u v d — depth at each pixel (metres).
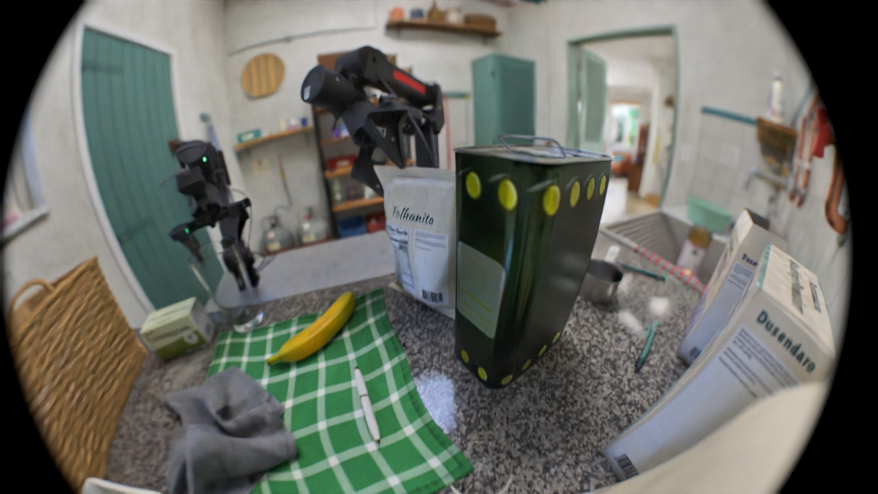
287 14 1.321
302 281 0.595
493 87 1.962
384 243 0.761
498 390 0.236
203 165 0.287
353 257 0.693
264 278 0.616
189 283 0.985
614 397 0.197
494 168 0.142
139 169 0.602
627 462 0.114
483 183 0.155
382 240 0.782
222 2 0.924
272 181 2.105
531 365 0.258
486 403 0.226
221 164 0.517
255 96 1.641
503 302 0.177
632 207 3.414
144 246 0.652
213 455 0.115
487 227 0.166
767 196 0.423
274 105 1.761
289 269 0.654
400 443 0.192
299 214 2.370
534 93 2.083
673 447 0.076
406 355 0.294
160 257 0.765
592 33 1.173
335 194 2.202
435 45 1.941
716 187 0.768
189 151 0.261
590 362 0.247
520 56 2.059
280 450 0.156
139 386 0.181
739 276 0.125
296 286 0.575
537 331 0.208
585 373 0.235
